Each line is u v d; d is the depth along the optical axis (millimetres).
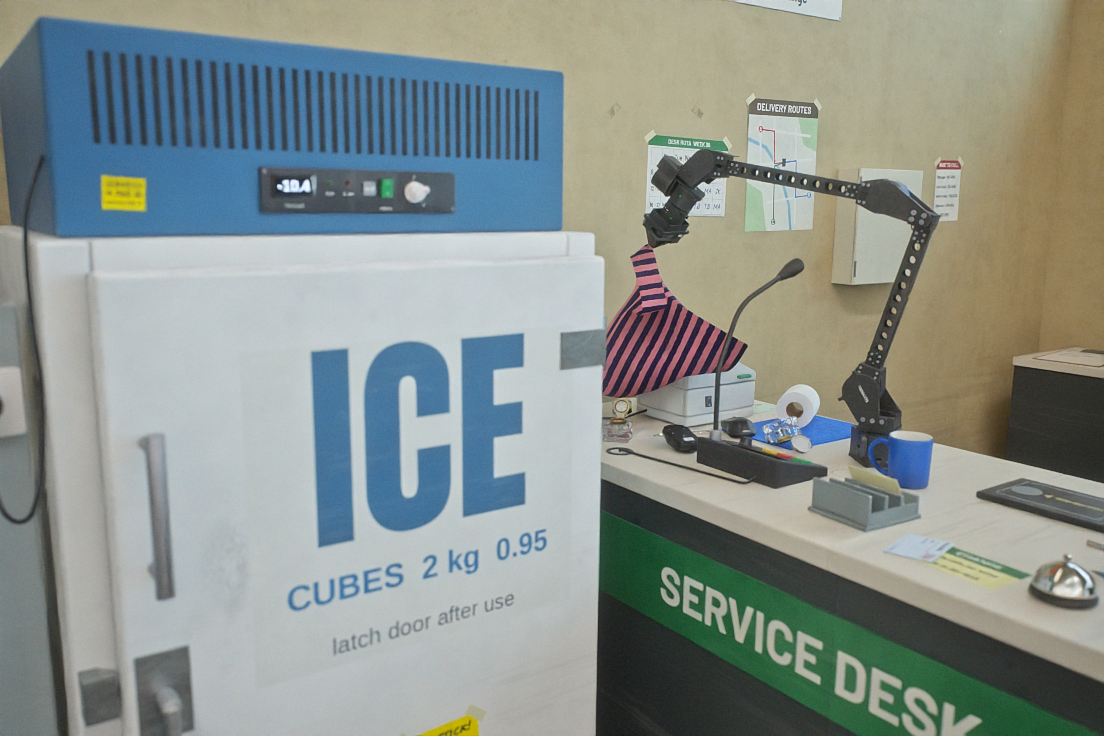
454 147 1406
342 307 1224
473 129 1420
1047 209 3649
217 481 1164
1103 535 1505
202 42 1179
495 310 1361
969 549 1439
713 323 2688
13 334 1134
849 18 2822
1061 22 3502
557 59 2247
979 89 3265
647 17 2383
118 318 1069
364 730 1342
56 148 1105
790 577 1549
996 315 3554
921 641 1351
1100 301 3558
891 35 2947
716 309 2686
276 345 1181
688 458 1936
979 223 3392
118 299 1066
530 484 1446
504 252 1427
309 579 1255
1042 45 3452
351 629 1304
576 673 1563
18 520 1114
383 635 1335
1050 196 3648
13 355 1138
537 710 1525
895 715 1396
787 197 2783
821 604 1500
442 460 1347
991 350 3571
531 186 1495
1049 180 3625
